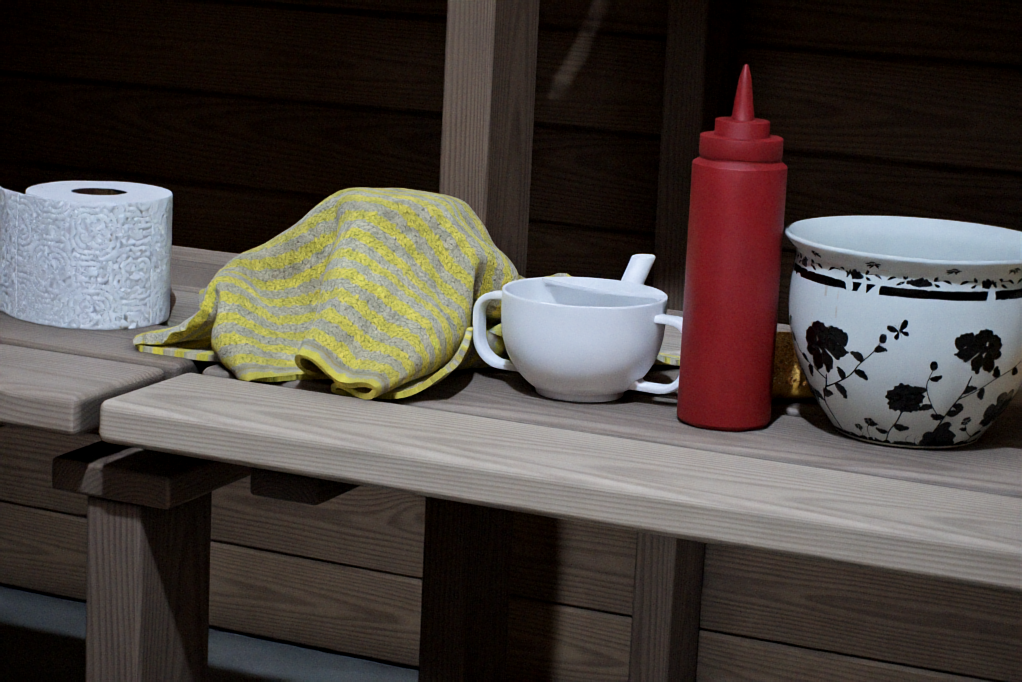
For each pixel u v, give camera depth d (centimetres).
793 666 248.7
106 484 154.2
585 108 248.4
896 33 234.4
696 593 249.3
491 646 205.1
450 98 193.2
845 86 237.2
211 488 156.9
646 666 245.2
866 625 244.9
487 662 204.8
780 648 249.1
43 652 265.7
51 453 281.4
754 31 240.1
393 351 154.8
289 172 263.2
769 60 239.9
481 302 160.0
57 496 282.0
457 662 200.8
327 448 144.4
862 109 236.9
